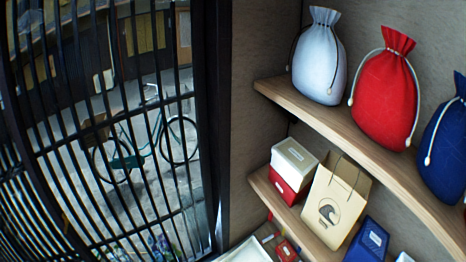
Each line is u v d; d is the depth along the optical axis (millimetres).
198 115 493
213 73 428
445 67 117
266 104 559
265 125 596
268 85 452
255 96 516
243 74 459
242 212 733
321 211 401
